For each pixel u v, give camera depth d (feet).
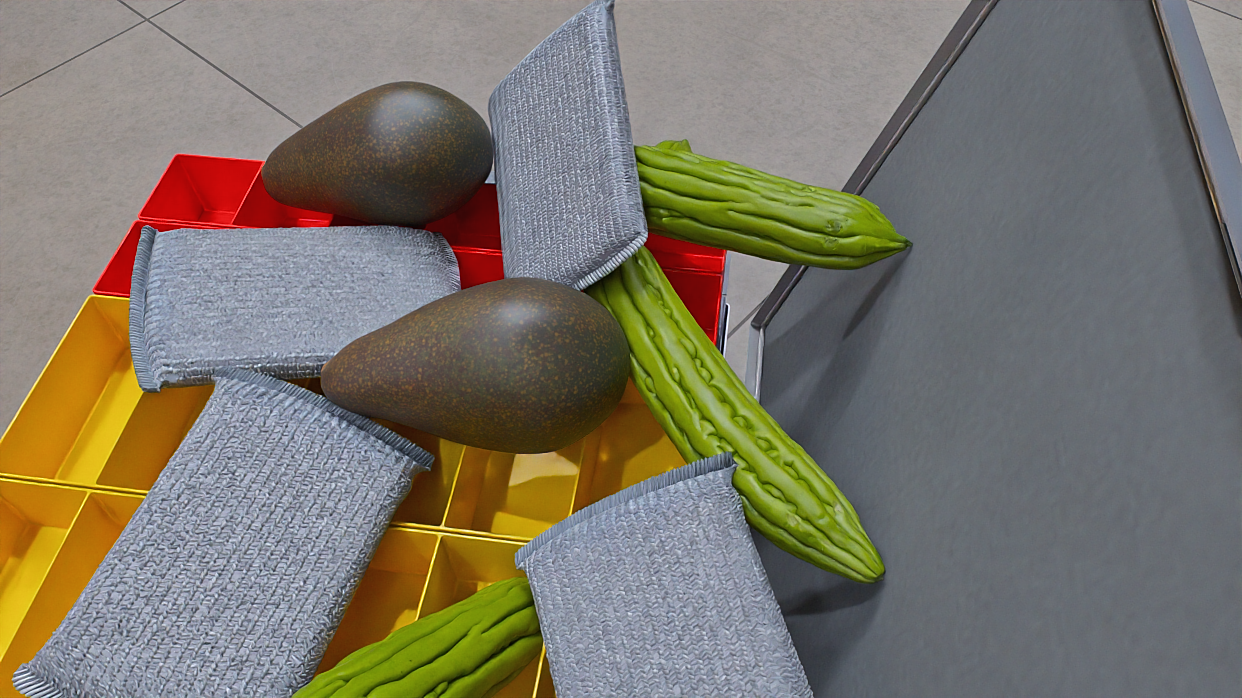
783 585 1.349
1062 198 0.945
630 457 1.415
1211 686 0.615
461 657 1.024
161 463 1.408
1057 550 0.800
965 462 0.979
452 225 1.653
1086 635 0.738
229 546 1.100
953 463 1.001
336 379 1.196
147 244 1.343
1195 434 0.690
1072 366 0.852
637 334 1.258
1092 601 0.742
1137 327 0.784
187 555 1.082
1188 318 0.730
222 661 1.044
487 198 1.612
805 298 1.615
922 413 1.098
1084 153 0.931
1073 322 0.870
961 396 1.024
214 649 1.048
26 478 1.268
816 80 2.596
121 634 1.027
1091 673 0.721
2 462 1.308
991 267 1.041
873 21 2.746
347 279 1.353
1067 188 0.942
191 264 1.312
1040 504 0.840
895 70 2.614
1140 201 0.827
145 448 1.365
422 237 1.448
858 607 1.113
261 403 1.186
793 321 1.642
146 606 1.047
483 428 1.180
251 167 1.634
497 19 2.789
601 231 1.262
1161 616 0.672
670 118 2.517
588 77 1.339
